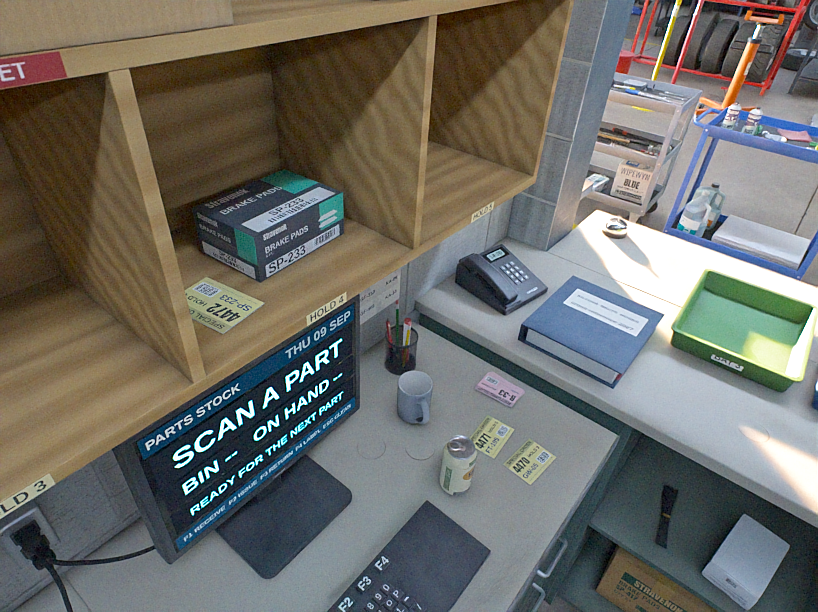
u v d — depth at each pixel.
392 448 1.171
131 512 1.008
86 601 0.897
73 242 0.609
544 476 1.136
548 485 1.119
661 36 9.762
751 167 5.022
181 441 0.738
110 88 0.387
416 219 0.772
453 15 0.992
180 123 0.746
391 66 0.677
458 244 1.583
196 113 0.758
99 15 0.359
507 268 1.566
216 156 0.812
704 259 1.768
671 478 1.652
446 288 1.560
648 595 1.636
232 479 0.866
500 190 0.979
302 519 1.015
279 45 0.787
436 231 0.848
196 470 0.788
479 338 1.412
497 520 1.051
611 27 1.409
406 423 1.228
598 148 3.749
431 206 0.914
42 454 0.490
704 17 7.011
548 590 1.787
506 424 1.242
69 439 0.504
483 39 0.976
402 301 1.465
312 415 0.973
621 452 1.320
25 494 0.467
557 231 1.769
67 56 0.355
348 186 0.830
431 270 1.520
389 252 0.792
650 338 1.431
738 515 1.565
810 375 1.351
